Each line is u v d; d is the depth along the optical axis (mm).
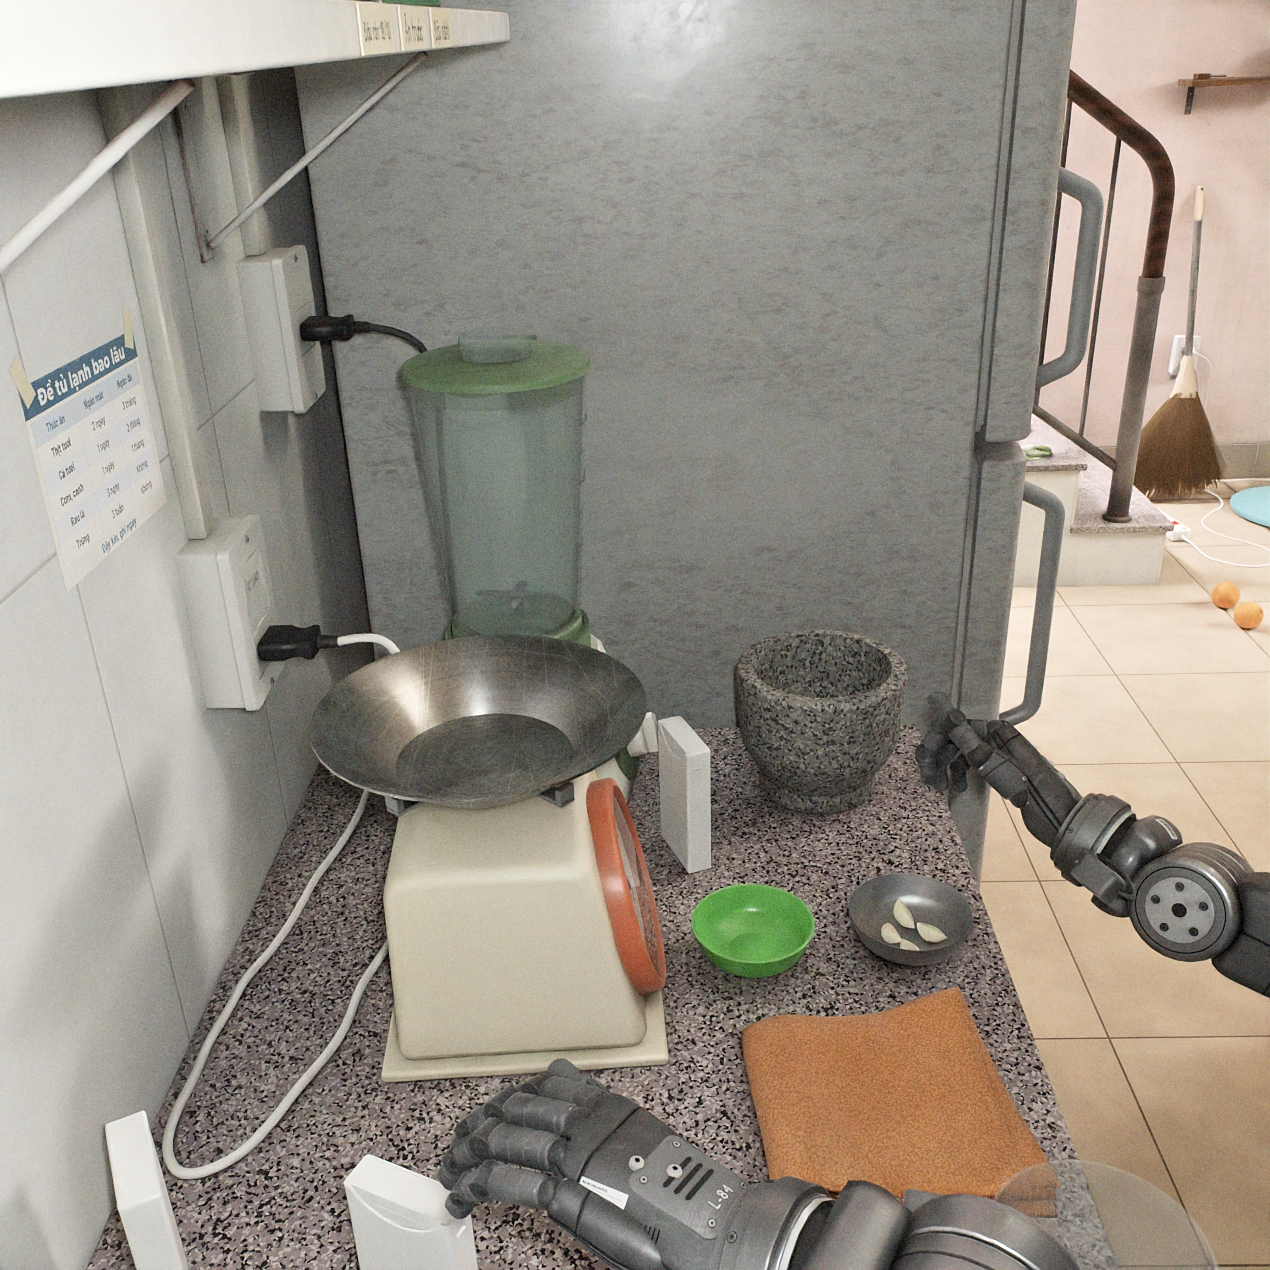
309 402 1034
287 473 1092
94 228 731
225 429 941
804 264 1068
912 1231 447
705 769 954
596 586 1203
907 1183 702
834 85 1006
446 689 853
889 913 928
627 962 789
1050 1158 735
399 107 1019
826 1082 768
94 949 712
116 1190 603
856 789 1056
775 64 1000
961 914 905
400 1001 786
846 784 1038
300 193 1149
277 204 1080
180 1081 811
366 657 1360
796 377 1111
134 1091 760
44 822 659
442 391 880
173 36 273
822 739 1003
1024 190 1039
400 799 748
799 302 1082
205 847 883
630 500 1164
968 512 1178
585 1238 475
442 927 760
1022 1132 737
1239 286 3980
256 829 991
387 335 1101
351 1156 752
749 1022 842
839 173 1036
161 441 821
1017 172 1033
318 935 938
